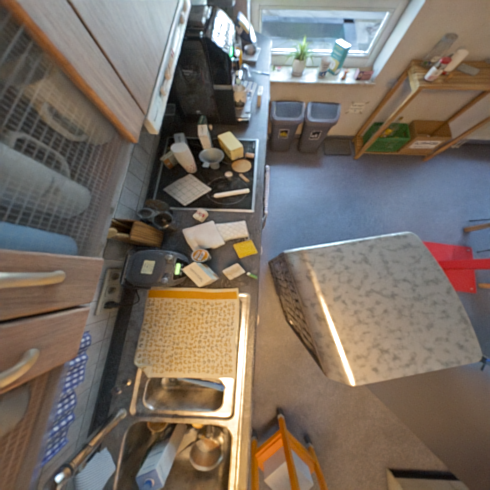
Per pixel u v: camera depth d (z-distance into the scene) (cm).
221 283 72.4
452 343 64.7
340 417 137.9
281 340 151.9
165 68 36.4
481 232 177.3
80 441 56.7
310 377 144.8
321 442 133.8
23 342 16.1
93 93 21.4
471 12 105.5
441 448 79.9
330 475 128.9
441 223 179.8
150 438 72.2
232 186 83.6
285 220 180.6
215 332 67.6
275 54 142.7
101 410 61.2
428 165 197.8
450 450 77.6
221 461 69.6
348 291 69.5
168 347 66.3
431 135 188.6
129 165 70.6
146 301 69.8
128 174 70.3
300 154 201.6
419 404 97.3
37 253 16.8
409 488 116.6
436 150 184.2
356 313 67.4
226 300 70.3
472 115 171.2
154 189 83.7
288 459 101.0
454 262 154.4
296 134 201.6
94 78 21.2
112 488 55.8
